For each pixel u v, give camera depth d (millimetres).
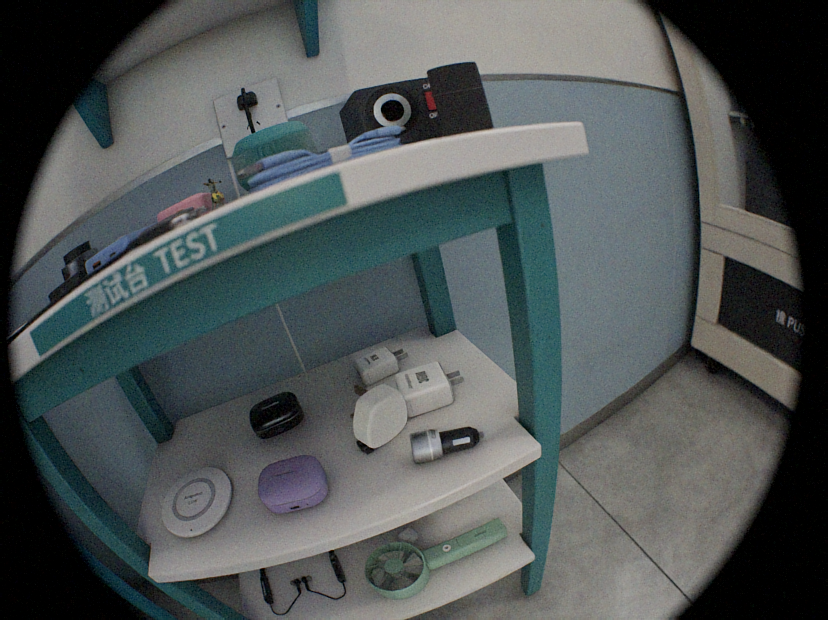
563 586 502
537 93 475
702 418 700
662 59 518
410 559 398
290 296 193
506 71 448
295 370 515
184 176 369
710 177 570
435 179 165
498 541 423
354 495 286
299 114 391
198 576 224
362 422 311
